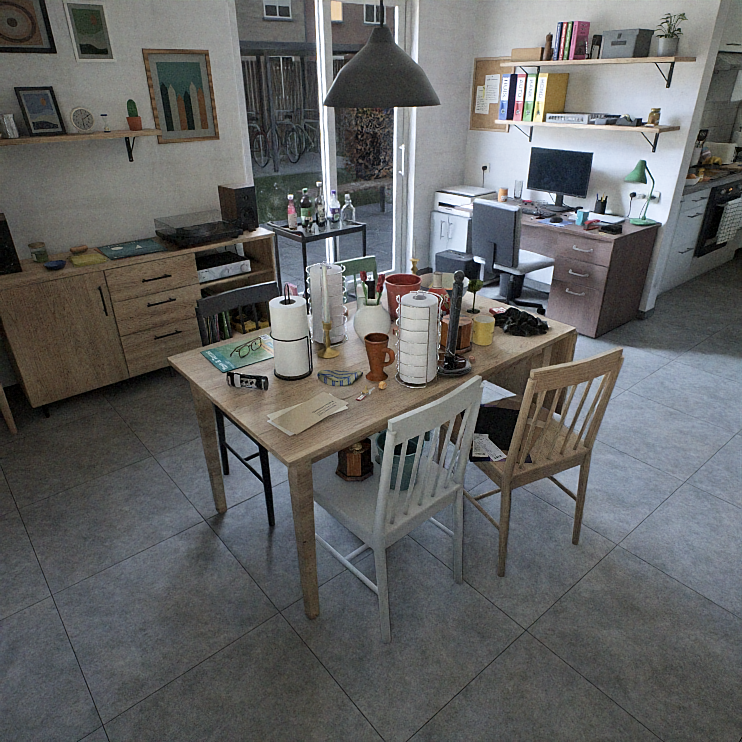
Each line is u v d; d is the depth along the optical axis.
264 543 2.250
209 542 2.258
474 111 4.826
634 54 3.513
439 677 1.739
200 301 2.242
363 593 2.026
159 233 3.372
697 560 2.144
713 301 4.582
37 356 2.909
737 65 4.209
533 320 2.245
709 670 1.748
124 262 3.018
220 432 2.500
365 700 1.677
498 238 3.889
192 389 2.115
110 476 2.643
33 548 2.241
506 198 4.594
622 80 3.838
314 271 2.037
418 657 1.800
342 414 1.708
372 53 1.645
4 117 2.719
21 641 1.868
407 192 4.876
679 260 4.593
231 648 1.836
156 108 3.258
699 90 3.513
